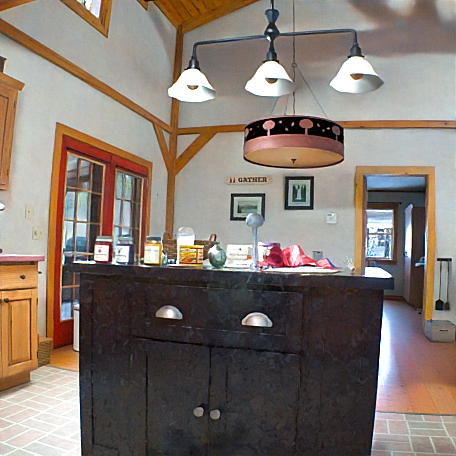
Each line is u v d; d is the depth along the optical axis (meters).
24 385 2.770
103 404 1.617
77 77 4.099
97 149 4.546
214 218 6.121
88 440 1.626
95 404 1.628
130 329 1.584
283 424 1.380
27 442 1.917
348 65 1.631
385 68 5.484
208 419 1.461
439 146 5.246
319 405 1.368
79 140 4.212
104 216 4.729
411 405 2.646
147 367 1.544
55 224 3.896
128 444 1.571
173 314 1.490
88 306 1.643
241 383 1.438
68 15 3.878
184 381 1.499
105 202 4.740
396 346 4.523
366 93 5.554
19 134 3.406
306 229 5.731
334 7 5.718
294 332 1.385
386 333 5.317
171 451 1.504
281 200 5.848
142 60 5.389
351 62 1.629
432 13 5.298
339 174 5.628
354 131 5.588
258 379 1.421
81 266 1.619
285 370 1.387
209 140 6.181
